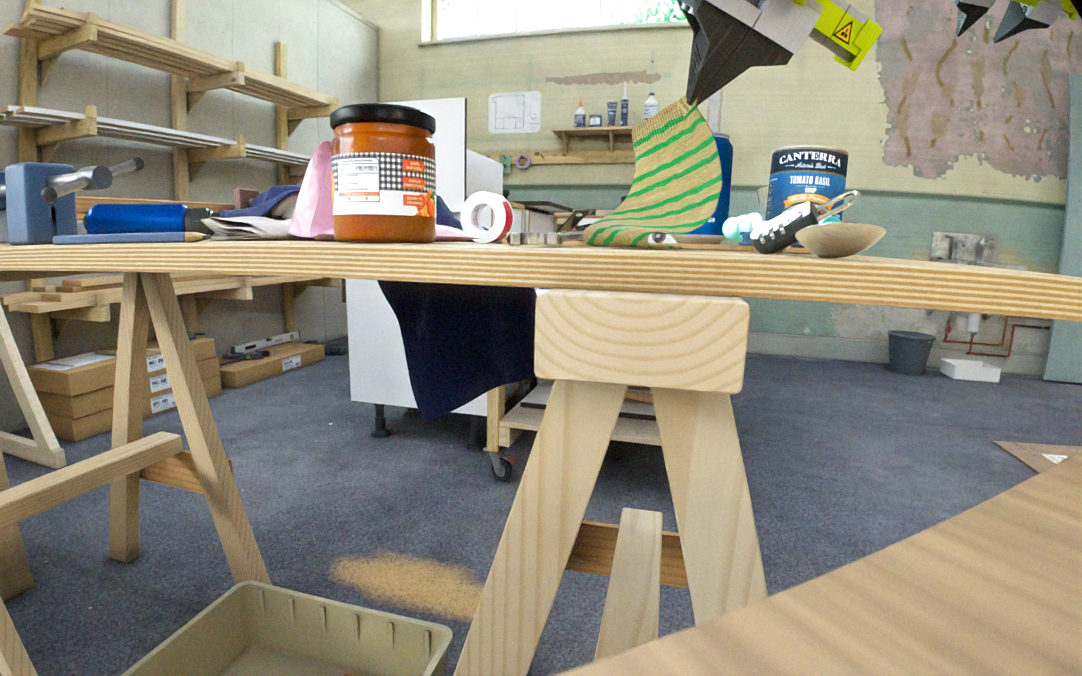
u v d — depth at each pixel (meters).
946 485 1.748
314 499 1.602
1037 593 0.123
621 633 0.584
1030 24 0.473
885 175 3.511
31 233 0.475
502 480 1.760
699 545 0.317
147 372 2.223
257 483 1.688
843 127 3.530
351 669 0.945
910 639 0.111
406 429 2.217
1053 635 0.106
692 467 0.309
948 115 3.322
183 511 1.485
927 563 0.141
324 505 1.568
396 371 1.993
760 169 3.732
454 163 1.754
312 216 0.475
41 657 0.878
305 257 0.299
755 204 3.784
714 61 0.340
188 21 2.602
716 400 0.299
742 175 3.772
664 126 0.385
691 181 0.373
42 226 0.485
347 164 0.318
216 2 2.752
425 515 1.531
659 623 1.106
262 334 3.399
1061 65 3.014
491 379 0.980
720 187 0.358
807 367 3.538
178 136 2.326
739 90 3.670
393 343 1.975
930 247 3.511
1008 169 3.271
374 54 4.287
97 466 0.942
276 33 3.227
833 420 2.447
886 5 3.297
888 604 0.124
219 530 1.092
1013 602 0.120
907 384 3.135
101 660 0.904
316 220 0.457
